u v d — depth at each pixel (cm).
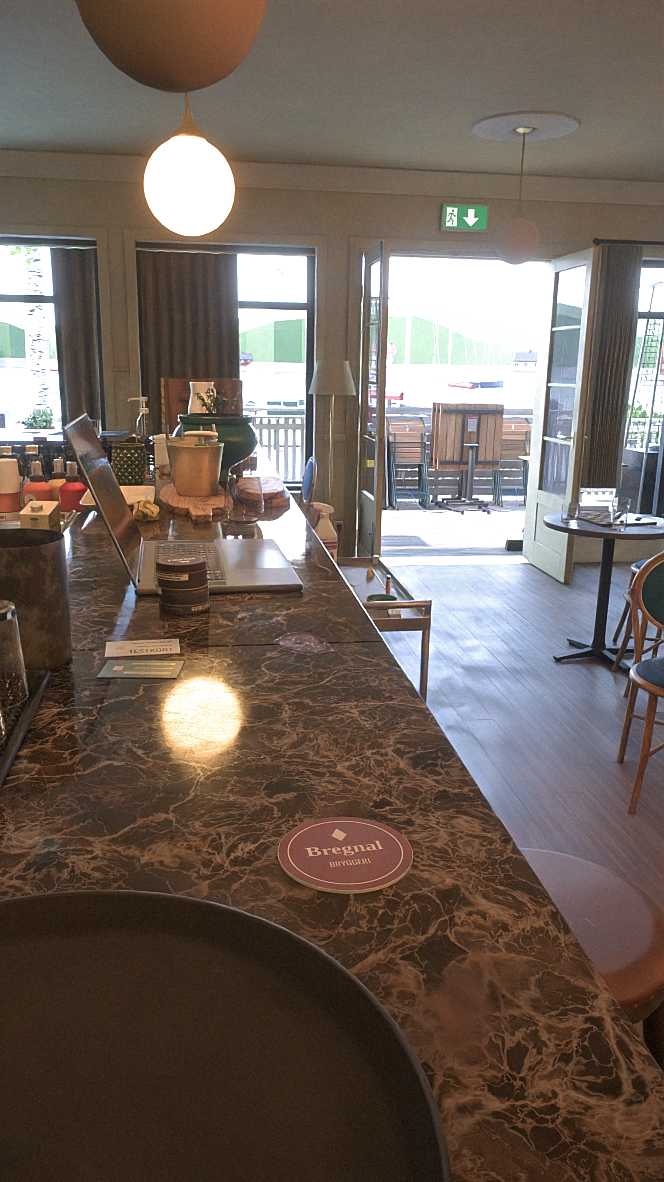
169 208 237.2
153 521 182.9
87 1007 44.5
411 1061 39.1
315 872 57.0
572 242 625.3
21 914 50.0
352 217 600.2
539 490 656.2
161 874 56.9
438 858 59.3
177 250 594.0
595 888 126.8
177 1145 36.8
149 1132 37.4
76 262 585.7
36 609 91.1
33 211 571.7
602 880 128.9
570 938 51.2
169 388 315.6
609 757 342.9
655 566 316.4
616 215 624.8
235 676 93.1
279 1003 44.9
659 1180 36.1
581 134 493.8
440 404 904.0
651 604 317.2
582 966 48.8
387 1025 41.3
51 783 68.9
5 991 45.5
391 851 59.6
